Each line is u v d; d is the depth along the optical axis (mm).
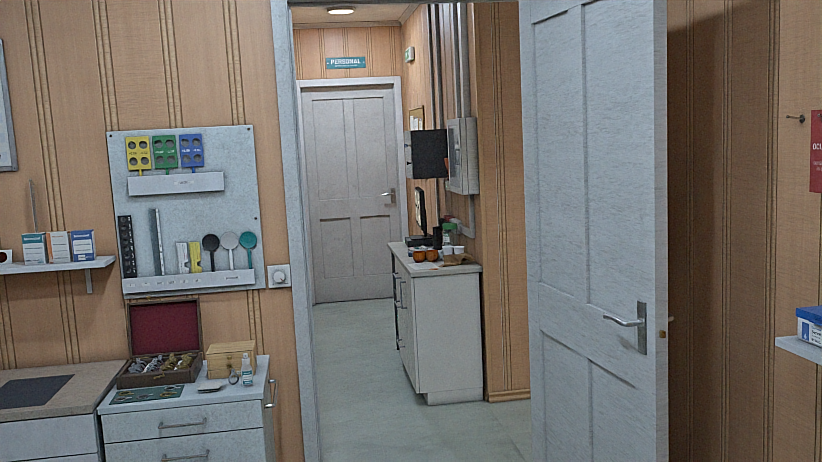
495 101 4044
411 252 4656
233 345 2487
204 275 2618
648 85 1912
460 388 4270
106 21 2500
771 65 1958
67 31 2485
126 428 2226
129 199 2570
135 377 2367
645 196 1969
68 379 2433
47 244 2467
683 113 2430
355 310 6697
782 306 1983
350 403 4357
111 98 2532
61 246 2474
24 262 2534
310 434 2774
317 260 6983
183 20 2534
